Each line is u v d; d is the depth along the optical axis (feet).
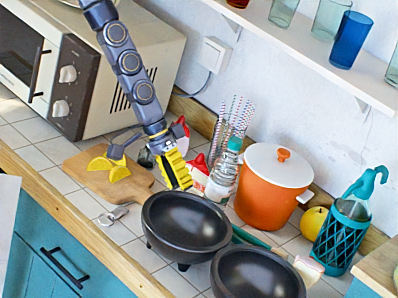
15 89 6.523
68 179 5.809
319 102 6.093
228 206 6.113
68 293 5.820
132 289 5.220
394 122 5.685
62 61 5.998
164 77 6.612
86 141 6.330
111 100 6.213
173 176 4.474
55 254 5.814
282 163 5.845
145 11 6.759
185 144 6.499
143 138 6.629
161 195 5.479
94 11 4.140
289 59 6.191
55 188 5.677
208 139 6.911
